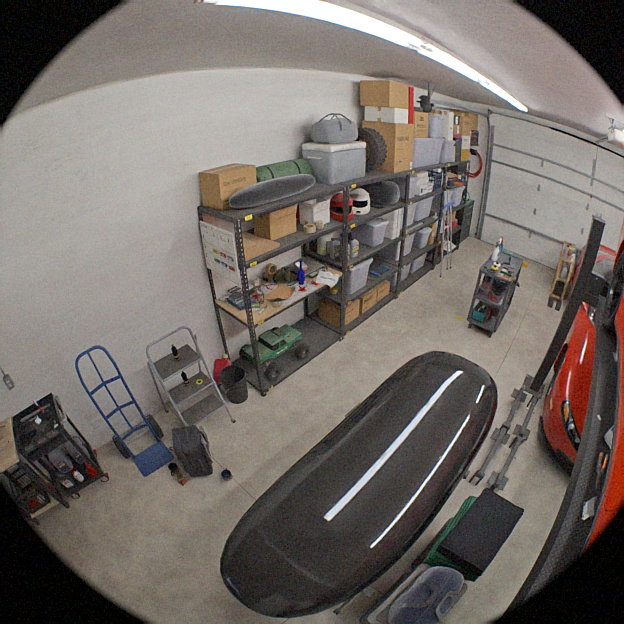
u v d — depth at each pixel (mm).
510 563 1572
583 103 1519
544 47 747
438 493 1466
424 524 1359
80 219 1853
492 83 2059
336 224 3154
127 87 1648
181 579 1598
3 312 1522
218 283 3099
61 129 1424
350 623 1373
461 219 5922
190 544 1892
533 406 2736
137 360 2678
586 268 2238
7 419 1629
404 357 3728
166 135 2098
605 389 1388
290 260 3725
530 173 5156
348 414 2031
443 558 1250
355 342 3968
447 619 1277
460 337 3987
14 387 1699
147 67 1486
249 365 3378
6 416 1640
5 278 1477
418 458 1616
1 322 1520
